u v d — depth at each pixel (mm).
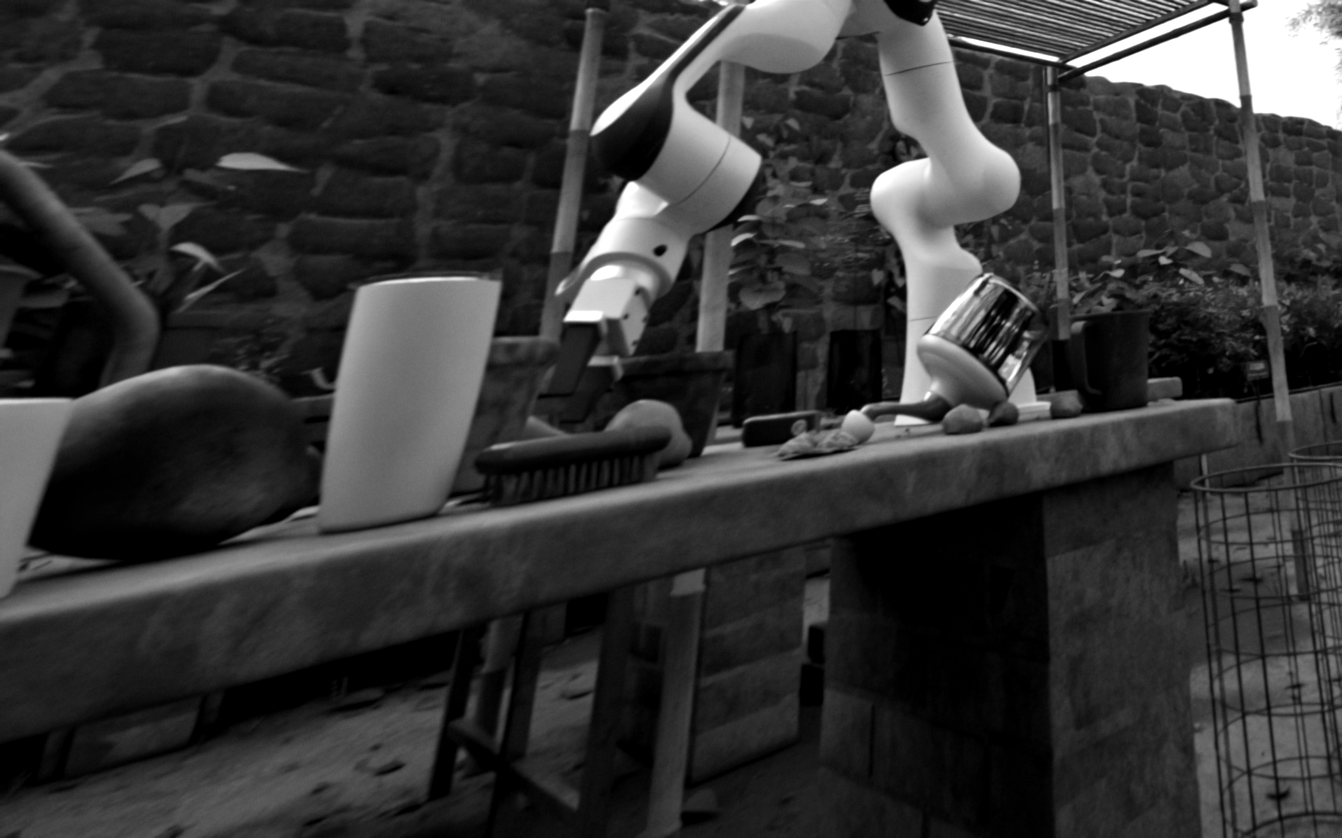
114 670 493
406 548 581
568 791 1502
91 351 1206
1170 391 2949
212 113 3200
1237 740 1729
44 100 2950
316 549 580
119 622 499
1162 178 6731
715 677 1857
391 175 3490
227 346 3062
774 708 1916
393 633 567
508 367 899
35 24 2981
